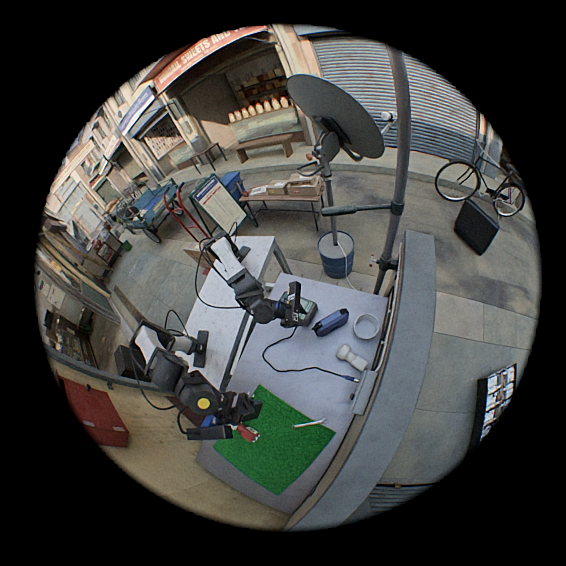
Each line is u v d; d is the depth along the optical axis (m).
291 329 0.784
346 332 0.713
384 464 0.259
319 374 0.656
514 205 1.207
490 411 0.510
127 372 1.310
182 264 2.512
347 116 0.574
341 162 2.580
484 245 1.167
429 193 1.964
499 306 0.998
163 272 2.581
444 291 1.326
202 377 0.323
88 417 0.225
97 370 0.604
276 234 2.247
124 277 3.047
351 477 0.263
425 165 2.111
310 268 1.861
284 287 0.902
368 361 0.628
